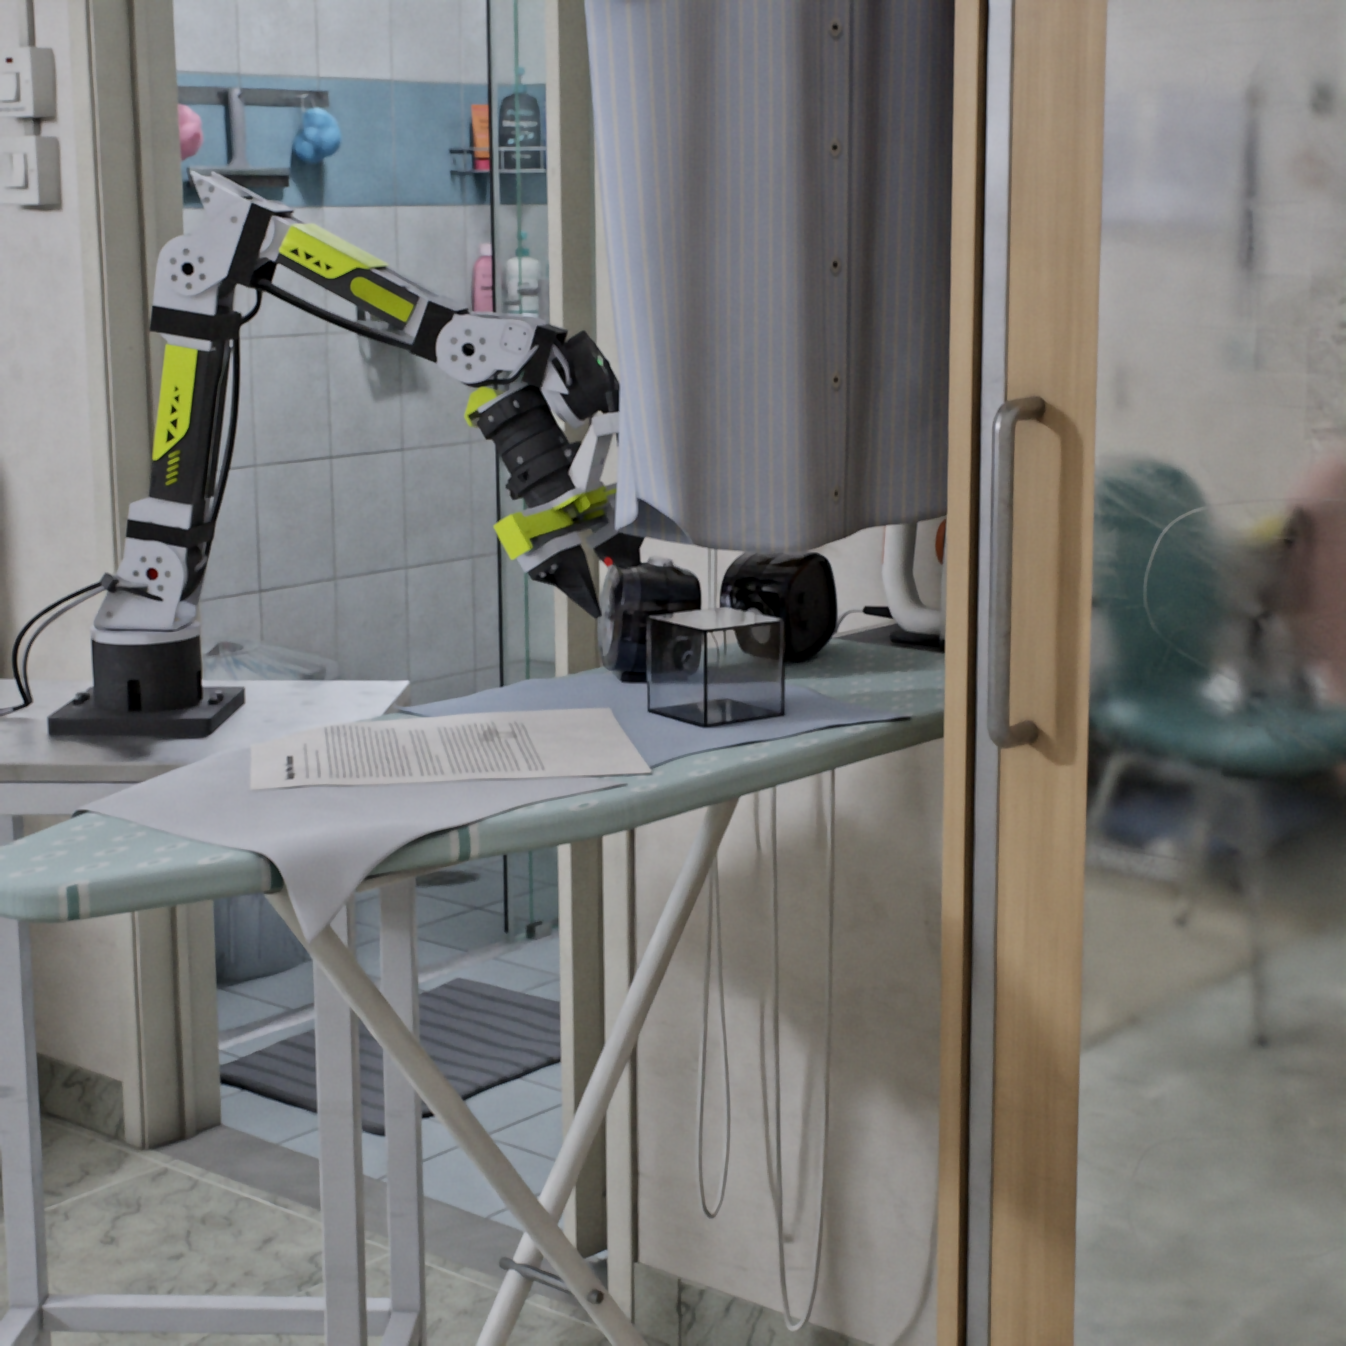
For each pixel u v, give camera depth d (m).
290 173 4.972
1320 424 1.548
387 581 5.300
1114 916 1.697
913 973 2.567
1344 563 1.552
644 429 1.720
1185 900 1.659
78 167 3.227
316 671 4.194
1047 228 1.654
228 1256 3.112
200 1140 3.491
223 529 4.948
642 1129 2.848
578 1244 3.040
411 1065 1.766
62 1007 3.547
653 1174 2.848
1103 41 1.607
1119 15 1.596
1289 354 1.555
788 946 2.669
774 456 1.827
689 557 2.678
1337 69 1.508
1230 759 1.622
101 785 2.068
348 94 5.063
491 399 2.127
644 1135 2.848
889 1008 2.593
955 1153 1.804
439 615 5.429
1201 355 1.593
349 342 5.141
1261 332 1.565
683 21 1.698
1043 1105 1.760
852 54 1.863
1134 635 1.655
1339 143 1.514
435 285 5.306
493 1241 3.149
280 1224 3.206
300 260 2.106
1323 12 1.509
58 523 3.386
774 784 1.842
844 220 1.881
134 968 3.410
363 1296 2.157
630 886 2.797
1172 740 1.648
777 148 1.787
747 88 1.770
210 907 3.492
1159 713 1.651
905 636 2.335
